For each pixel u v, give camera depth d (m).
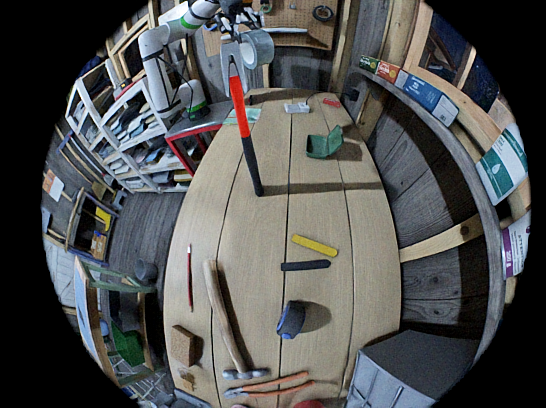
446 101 0.069
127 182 1.163
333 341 0.201
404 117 0.305
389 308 0.225
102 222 0.903
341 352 0.184
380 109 0.418
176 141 0.735
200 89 0.508
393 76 0.153
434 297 0.166
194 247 0.292
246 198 0.357
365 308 0.234
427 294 0.194
